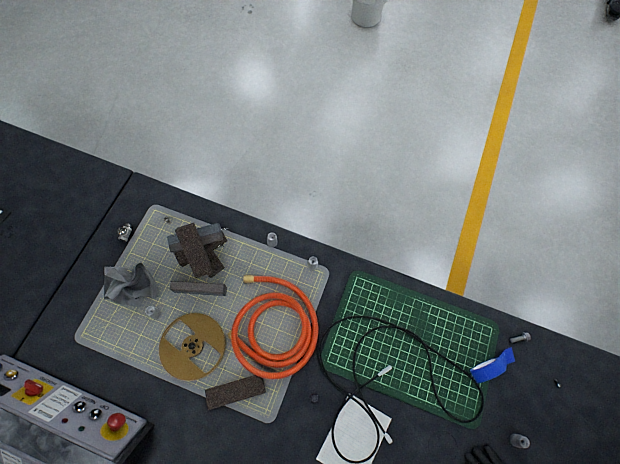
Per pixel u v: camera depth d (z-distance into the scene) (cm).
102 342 109.9
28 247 119.8
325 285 117.7
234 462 100.3
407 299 116.5
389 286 117.8
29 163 130.4
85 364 108.0
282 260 120.0
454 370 109.5
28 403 96.5
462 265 226.0
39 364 107.7
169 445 101.3
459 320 114.6
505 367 105.4
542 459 102.2
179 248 113.1
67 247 120.1
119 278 109.1
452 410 105.7
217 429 102.9
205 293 113.8
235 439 102.2
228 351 109.9
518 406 106.7
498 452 102.6
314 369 108.9
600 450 103.3
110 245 120.7
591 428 105.2
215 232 113.0
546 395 107.9
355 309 115.0
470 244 230.9
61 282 116.9
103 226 122.9
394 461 101.2
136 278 113.6
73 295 114.8
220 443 101.8
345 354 110.3
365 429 103.7
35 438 91.9
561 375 110.0
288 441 102.3
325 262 120.4
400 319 114.3
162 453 100.6
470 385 108.1
